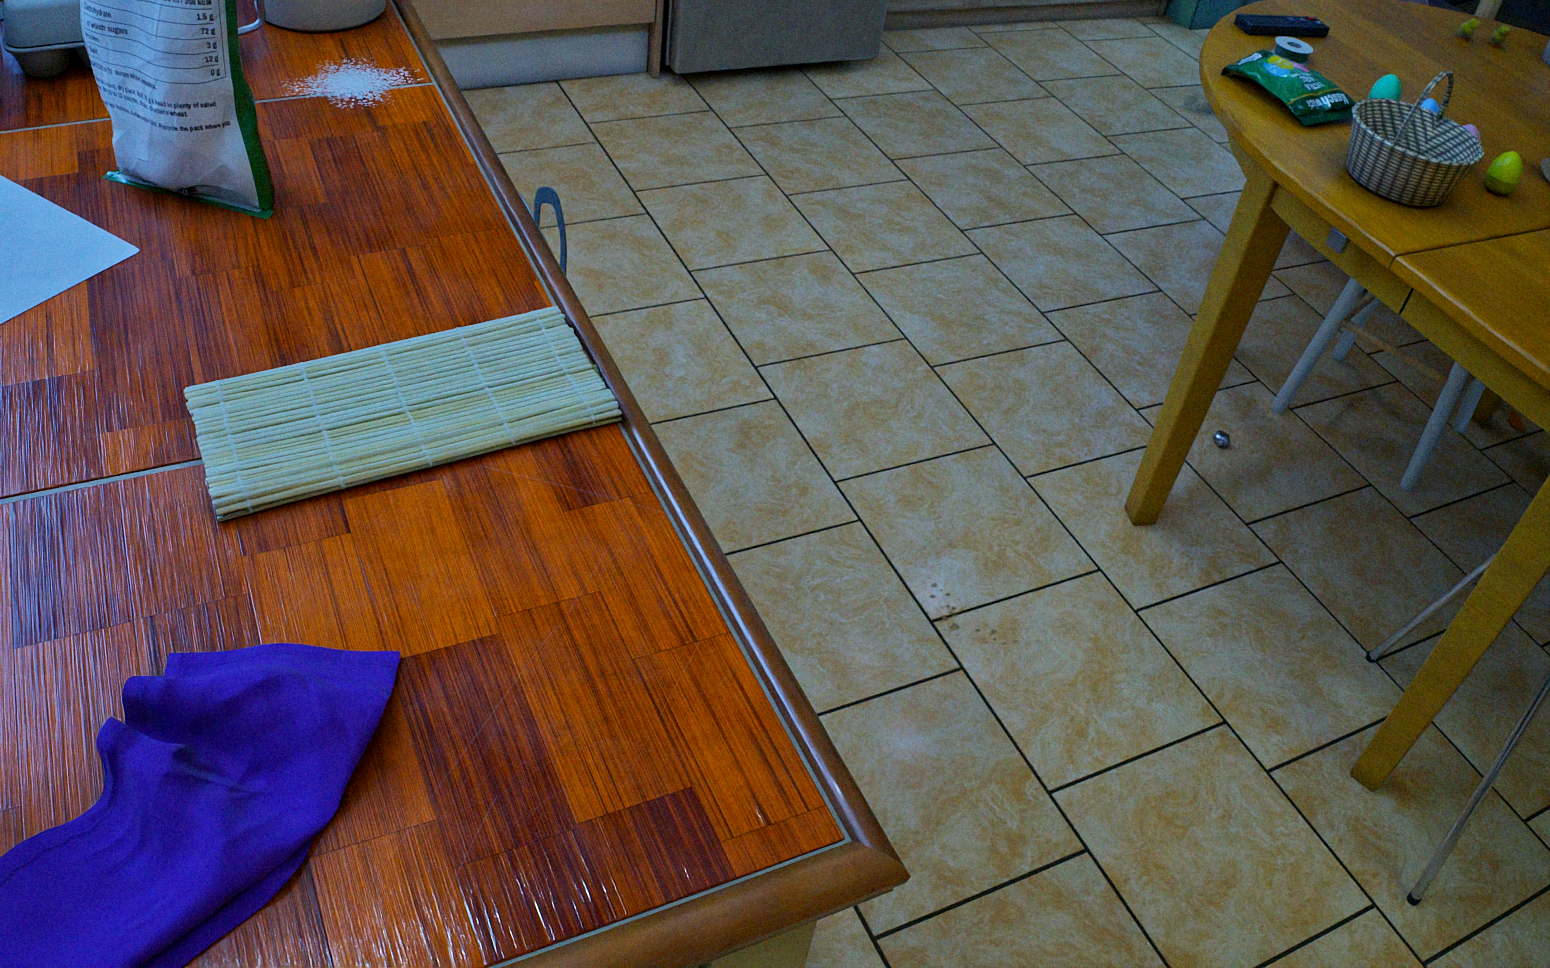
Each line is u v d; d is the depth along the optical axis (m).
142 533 0.660
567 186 2.718
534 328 0.824
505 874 0.544
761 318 2.440
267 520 0.680
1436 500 2.299
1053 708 1.810
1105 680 1.863
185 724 0.555
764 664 0.653
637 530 0.713
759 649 0.660
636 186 2.755
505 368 0.794
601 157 2.832
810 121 3.102
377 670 0.609
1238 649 1.946
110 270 0.829
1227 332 1.854
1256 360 2.568
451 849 0.550
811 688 1.781
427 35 1.169
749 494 2.064
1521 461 2.433
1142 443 2.306
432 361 0.787
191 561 0.651
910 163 3.005
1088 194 3.011
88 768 0.552
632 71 3.171
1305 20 1.950
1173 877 1.621
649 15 3.046
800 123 3.086
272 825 0.532
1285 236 1.743
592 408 0.770
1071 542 2.079
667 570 0.693
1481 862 1.695
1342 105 1.695
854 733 1.731
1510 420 2.529
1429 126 1.590
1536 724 1.904
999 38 3.684
